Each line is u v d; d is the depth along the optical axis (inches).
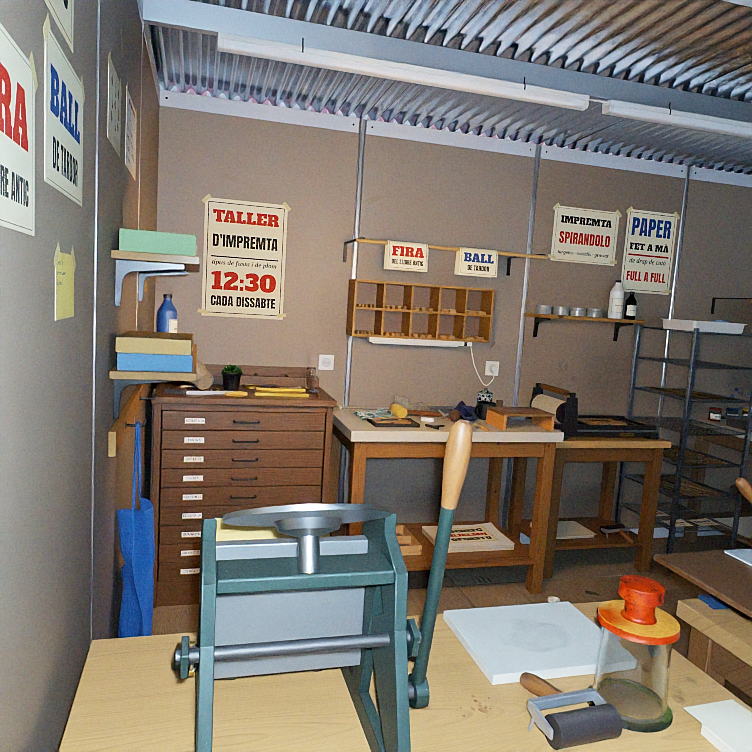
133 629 73.46
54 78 36.75
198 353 132.67
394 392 145.25
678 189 158.13
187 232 129.02
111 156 61.23
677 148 145.87
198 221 129.30
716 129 113.23
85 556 53.43
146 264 66.56
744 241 165.39
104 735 37.36
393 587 34.22
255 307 134.47
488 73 100.83
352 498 118.47
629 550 159.79
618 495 163.19
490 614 53.56
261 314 134.99
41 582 37.81
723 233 163.35
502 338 150.67
